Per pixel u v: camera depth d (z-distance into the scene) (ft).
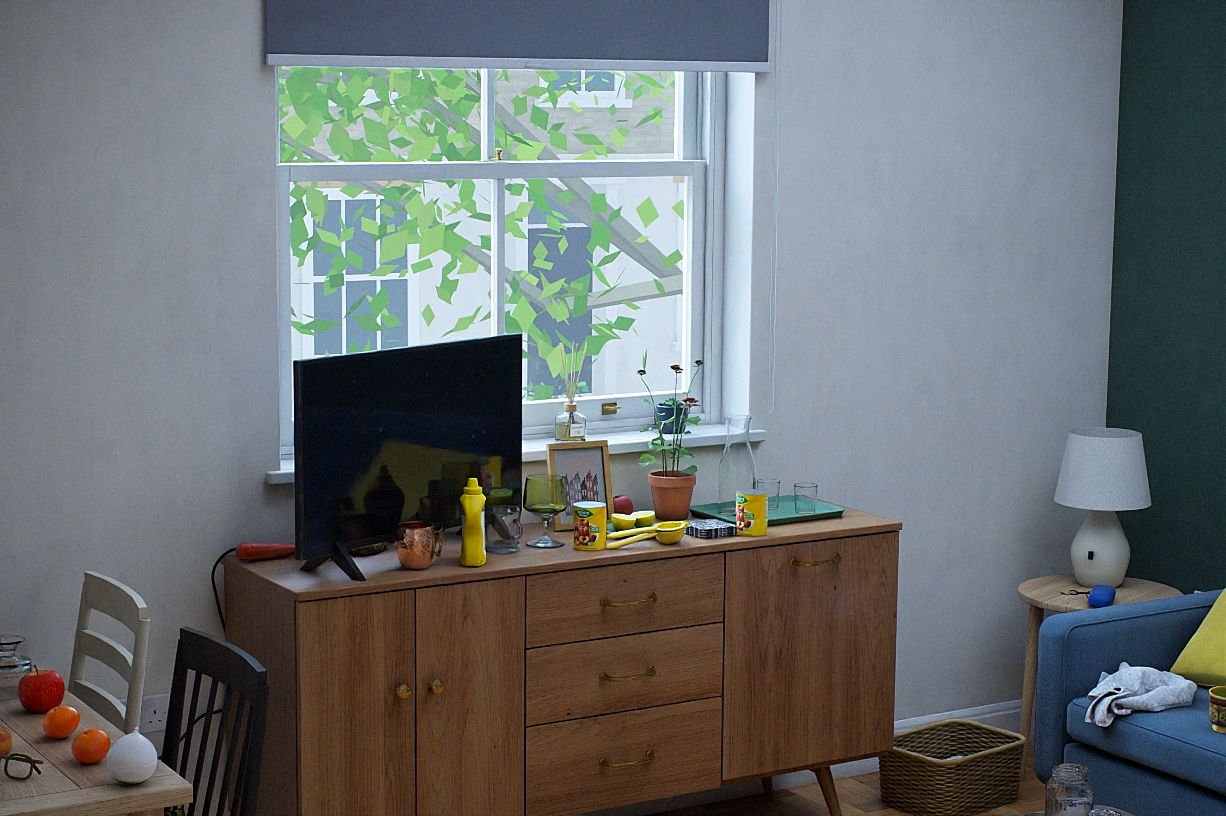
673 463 18.011
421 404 16.342
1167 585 20.470
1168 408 20.311
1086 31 20.278
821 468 19.345
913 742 19.478
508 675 16.261
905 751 18.799
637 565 16.723
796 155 18.786
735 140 18.771
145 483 16.172
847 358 19.339
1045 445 20.662
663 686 16.987
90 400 15.880
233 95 16.143
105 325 15.867
